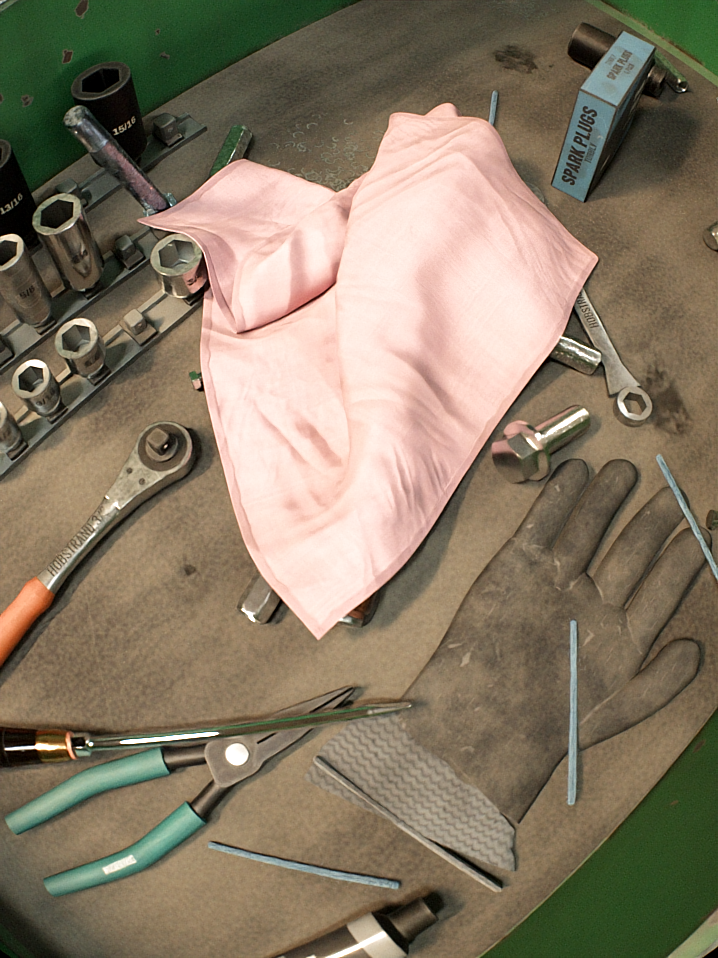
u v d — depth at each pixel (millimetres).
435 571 382
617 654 359
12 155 385
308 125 498
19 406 415
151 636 368
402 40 540
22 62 385
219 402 409
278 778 343
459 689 352
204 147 491
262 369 413
